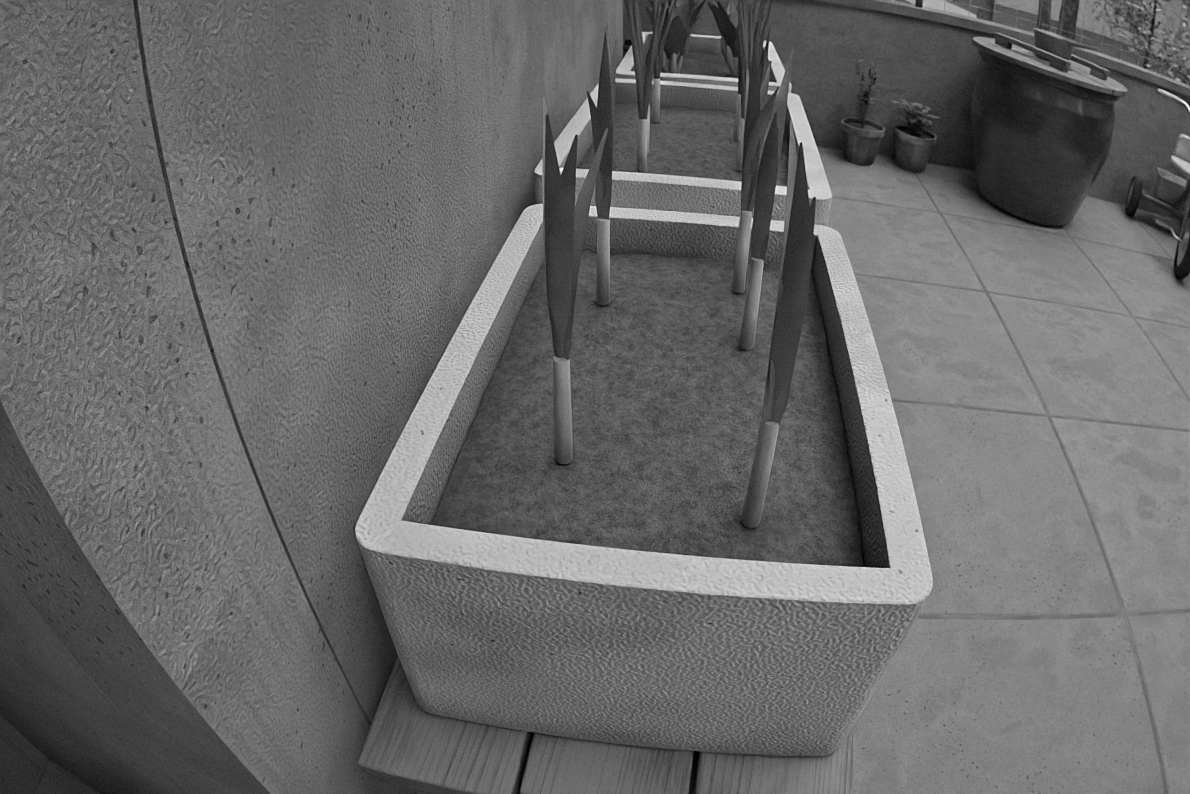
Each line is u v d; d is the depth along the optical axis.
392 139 0.488
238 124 0.308
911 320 1.533
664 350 0.586
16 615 0.313
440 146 0.583
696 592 0.349
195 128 0.276
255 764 0.354
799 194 0.293
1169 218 2.249
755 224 0.519
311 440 0.424
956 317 1.547
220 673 0.327
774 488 0.455
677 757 0.457
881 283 1.667
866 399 0.468
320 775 0.438
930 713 0.786
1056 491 1.086
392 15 0.450
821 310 0.635
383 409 0.531
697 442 0.492
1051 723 0.738
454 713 0.472
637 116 1.075
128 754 0.435
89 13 0.193
